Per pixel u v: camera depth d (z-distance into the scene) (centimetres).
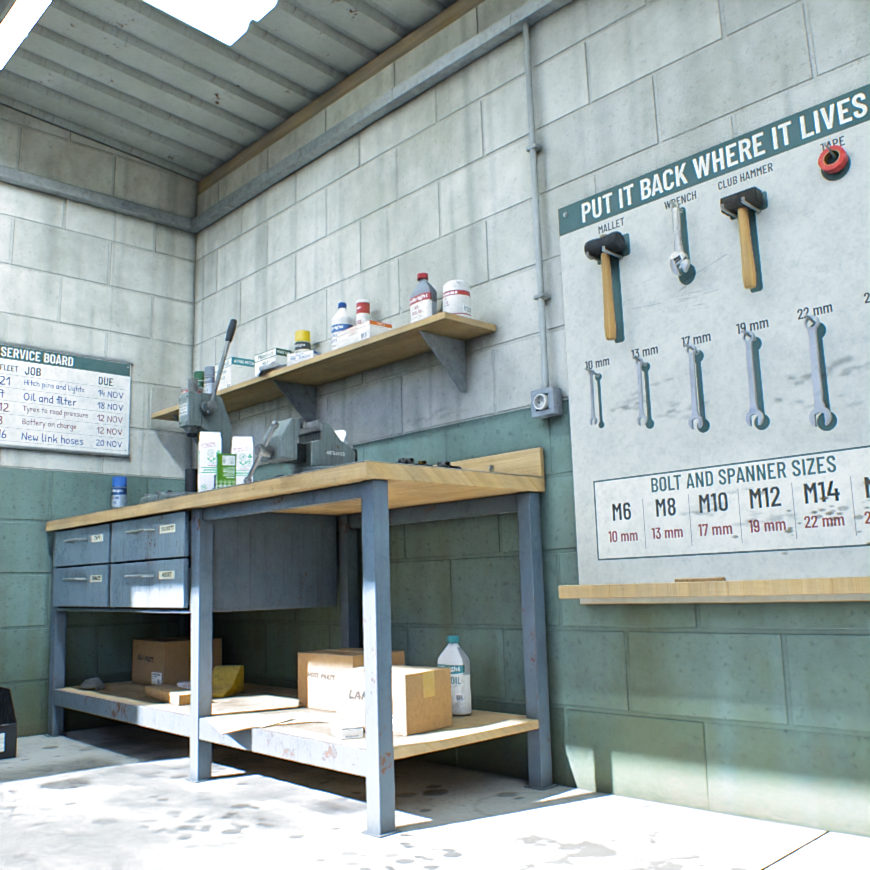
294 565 306.9
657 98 246.2
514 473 268.8
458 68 307.2
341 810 227.1
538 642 251.2
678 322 231.6
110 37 338.1
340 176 355.7
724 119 229.9
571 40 271.4
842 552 194.8
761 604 209.8
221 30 333.5
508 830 204.2
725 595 201.8
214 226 430.9
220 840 202.0
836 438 198.3
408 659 299.2
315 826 212.4
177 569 282.0
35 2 287.5
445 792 243.7
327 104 368.7
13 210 380.5
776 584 193.1
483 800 233.4
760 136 219.0
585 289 255.5
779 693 204.4
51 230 391.5
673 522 227.0
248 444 306.8
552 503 259.8
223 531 289.2
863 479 193.0
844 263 200.5
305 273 367.5
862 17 204.4
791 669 202.9
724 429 219.0
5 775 277.8
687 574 222.6
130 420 405.8
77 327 394.3
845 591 182.0
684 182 234.2
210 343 422.1
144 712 294.9
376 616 211.0
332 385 345.8
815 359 199.6
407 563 303.8
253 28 334.6
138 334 414.6
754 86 223.9
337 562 332.9
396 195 328.0
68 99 382.7
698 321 227.3
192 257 441.2
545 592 258.5
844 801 191.0
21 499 366.1
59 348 386.8
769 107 220.3
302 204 374.5
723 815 209.5
